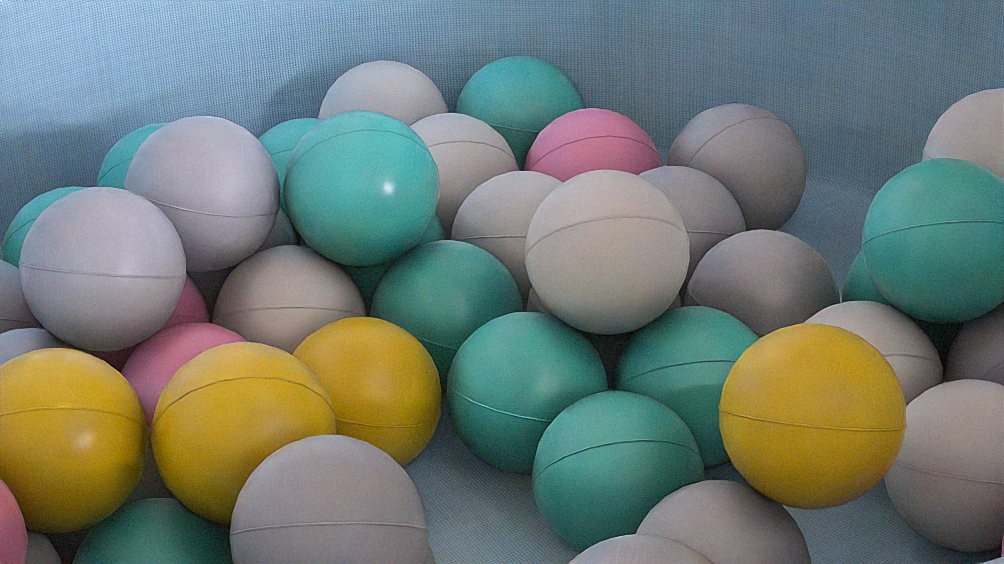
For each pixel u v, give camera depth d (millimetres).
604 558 719
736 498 833
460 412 937
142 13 1142
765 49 1151
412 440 937
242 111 1192
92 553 832
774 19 1140
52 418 809
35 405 810
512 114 1131
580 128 1088
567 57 1191
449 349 977
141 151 982
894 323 933
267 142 1095
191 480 814
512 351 927
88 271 912
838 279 1090
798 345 817
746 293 975
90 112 1153
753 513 828
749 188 1078
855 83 1132
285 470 767
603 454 872
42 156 1149
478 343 939
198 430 808
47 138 1146
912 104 1116
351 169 963
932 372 932
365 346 931
